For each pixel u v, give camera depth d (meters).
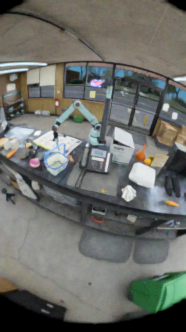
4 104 3.678
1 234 0.848
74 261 0.881
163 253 0.903
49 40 0.981
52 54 1.914
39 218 1.301
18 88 4.097
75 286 0.543
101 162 0.904
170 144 3.302
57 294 0.355
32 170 0.826
